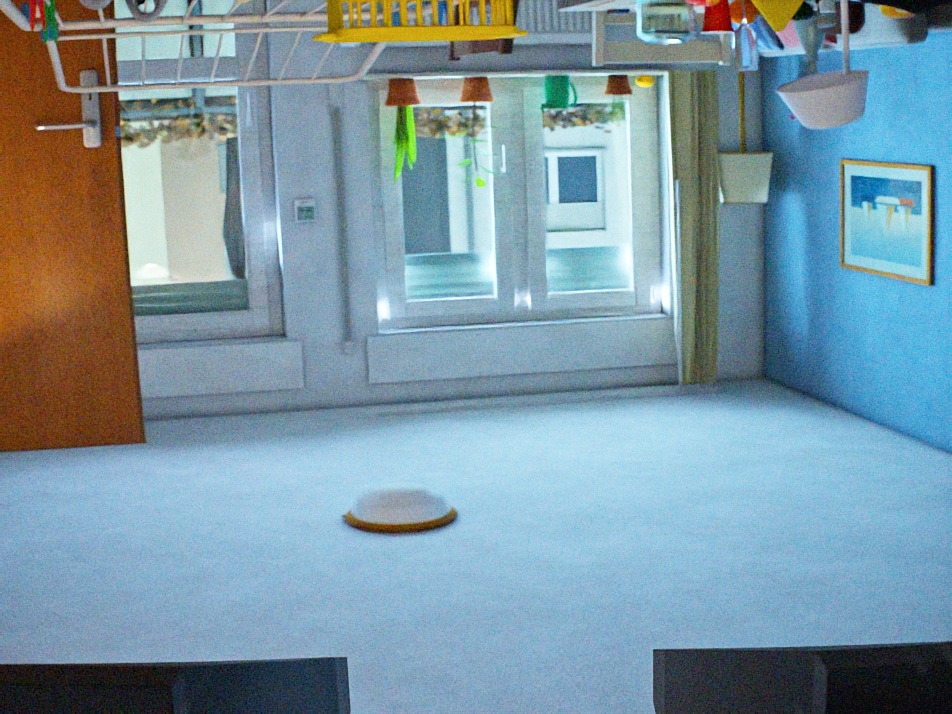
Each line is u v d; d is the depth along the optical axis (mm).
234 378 6114
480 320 6414
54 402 3597
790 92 3016
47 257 3523
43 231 3508
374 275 6169
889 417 5521
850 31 3664
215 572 3989
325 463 5243
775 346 6503
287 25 5878
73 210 3514
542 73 6000
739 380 6610
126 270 3597
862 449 5207
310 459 5310
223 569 4015
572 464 5133
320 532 4366
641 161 6409
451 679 3180
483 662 3279
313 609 3670
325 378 6211
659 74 6267
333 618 3599
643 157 6407
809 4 3574
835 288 5877
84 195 3513
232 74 5949
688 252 6193
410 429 5777
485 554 4107
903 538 4105
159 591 3827
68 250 3531
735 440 5422
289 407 6202
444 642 3414
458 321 6393
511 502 4654
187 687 143
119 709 137
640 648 3335
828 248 5905
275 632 3504
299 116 5965
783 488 4713
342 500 4729
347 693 213
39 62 3423
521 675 3193
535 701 3042
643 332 6473
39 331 3554
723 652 172
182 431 5838
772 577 3812
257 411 6175
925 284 5139
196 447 5545
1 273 3505
